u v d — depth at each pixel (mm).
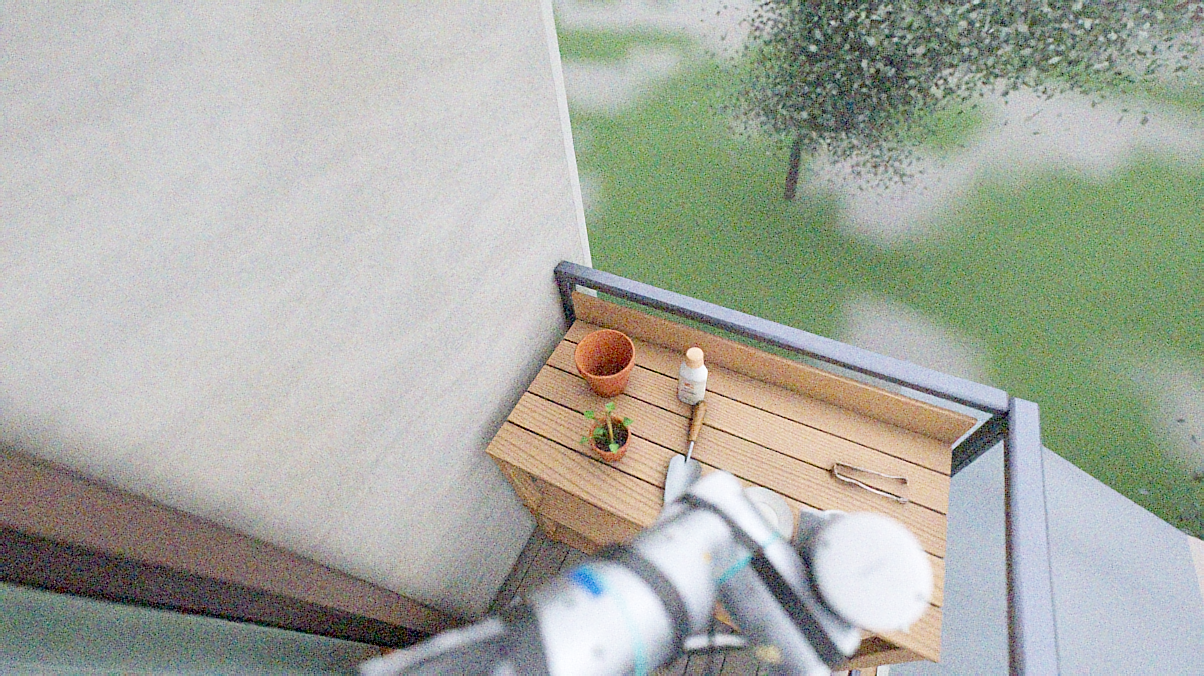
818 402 1068
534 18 826
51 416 422
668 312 1100
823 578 422
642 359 1170
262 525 648
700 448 1014
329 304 637
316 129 549
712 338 1074
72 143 383
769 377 1088
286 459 650
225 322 525
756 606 443
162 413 498
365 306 693
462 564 1223
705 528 452
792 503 930
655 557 405
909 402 947
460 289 880
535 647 309
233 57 459
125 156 412
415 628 1007
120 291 437
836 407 1058
